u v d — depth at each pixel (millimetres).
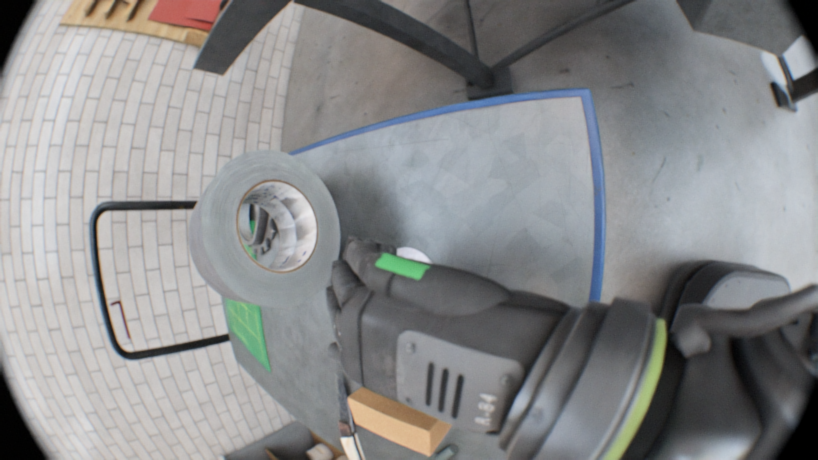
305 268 204
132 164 650
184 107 855
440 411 66
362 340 84
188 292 913
